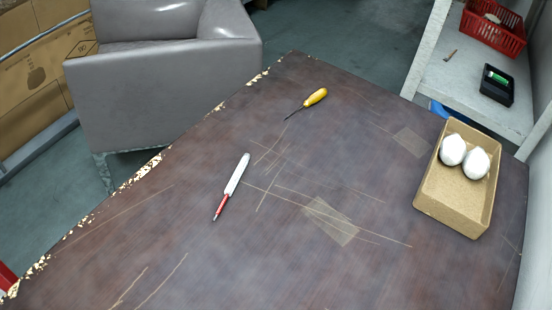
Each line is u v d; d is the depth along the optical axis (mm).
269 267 502
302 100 770
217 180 599
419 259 531
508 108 814
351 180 630
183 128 1350
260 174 618
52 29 1382
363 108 776
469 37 1086
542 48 994
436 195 621
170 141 1383
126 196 555
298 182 615
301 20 2901
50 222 1394
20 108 1523
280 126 706
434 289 496
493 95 819
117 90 1130
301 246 531
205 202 566
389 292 490
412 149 704
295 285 487
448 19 1167
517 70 987
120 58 1054
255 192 591
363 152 682
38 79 1563
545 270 454
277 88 790
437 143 693
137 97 1177
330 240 543
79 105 1126
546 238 507
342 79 844
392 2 3517
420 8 3539
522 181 678
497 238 569
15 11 1295
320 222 564
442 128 742
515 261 536
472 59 969
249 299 466
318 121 729
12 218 1367
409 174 655
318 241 539
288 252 522
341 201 596
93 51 1811
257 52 1197
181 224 534
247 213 561
